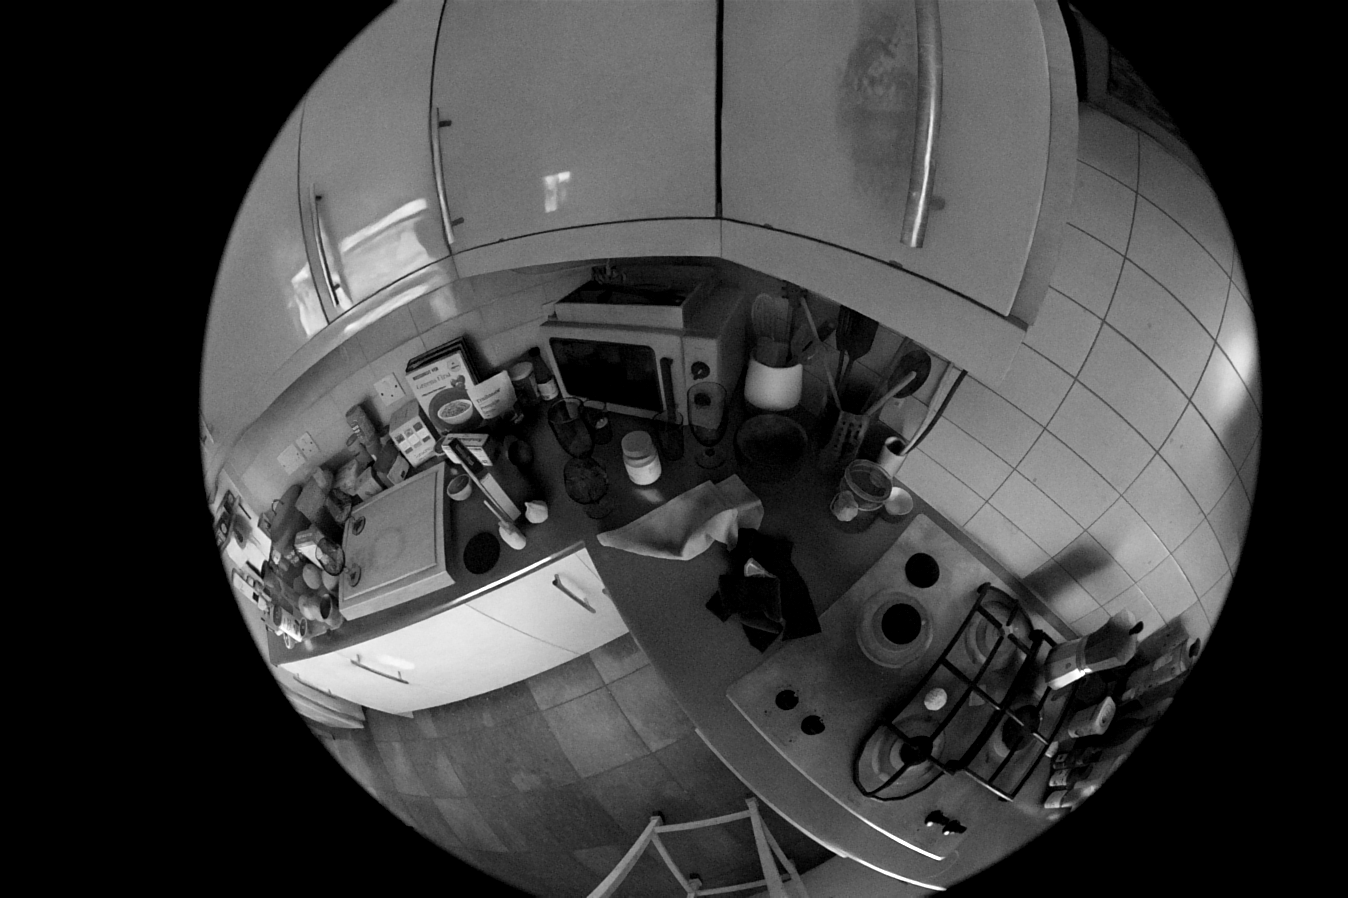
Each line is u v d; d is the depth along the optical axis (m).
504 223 0.347
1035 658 0.268
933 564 0.486
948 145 0.122
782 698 0.322
